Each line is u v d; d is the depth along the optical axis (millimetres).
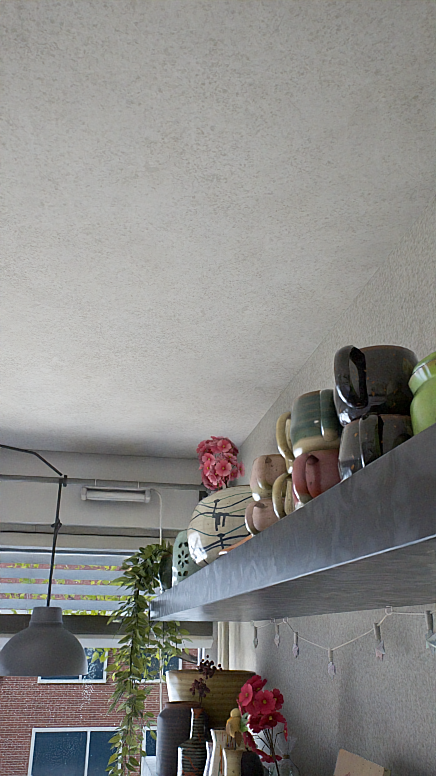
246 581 608
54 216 877
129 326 1185
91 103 691
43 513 1902
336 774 845
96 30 608
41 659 1548
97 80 662
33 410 1630
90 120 714
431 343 807
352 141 740
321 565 408
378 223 885
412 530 292
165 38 615
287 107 694
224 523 1017
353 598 676
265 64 642
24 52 631
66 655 1582
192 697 1390
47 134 734
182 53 631
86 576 1926
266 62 640
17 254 965
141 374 1401
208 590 810
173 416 1664
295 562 462
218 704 1381
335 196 832
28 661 1542
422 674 767
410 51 626
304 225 891
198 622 1913
